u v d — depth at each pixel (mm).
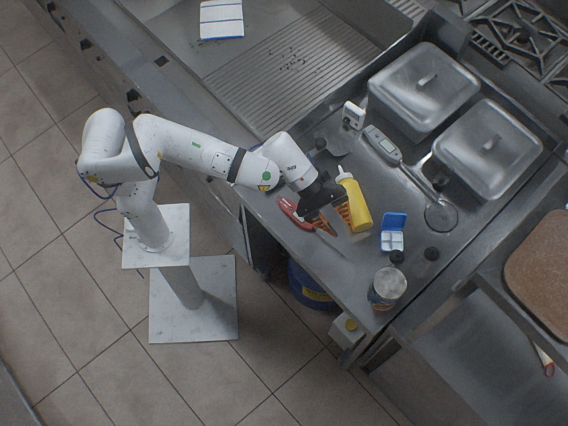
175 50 1787
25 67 2941
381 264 1421
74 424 2034
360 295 1381
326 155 1581
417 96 1557
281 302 2290
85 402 2079
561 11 174
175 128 1067
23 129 2726
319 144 1519
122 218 2476
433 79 1589
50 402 2073
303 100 1681
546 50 1798
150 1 1911
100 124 1081
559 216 870
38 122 2746
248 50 1791
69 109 2783
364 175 1549
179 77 1763
